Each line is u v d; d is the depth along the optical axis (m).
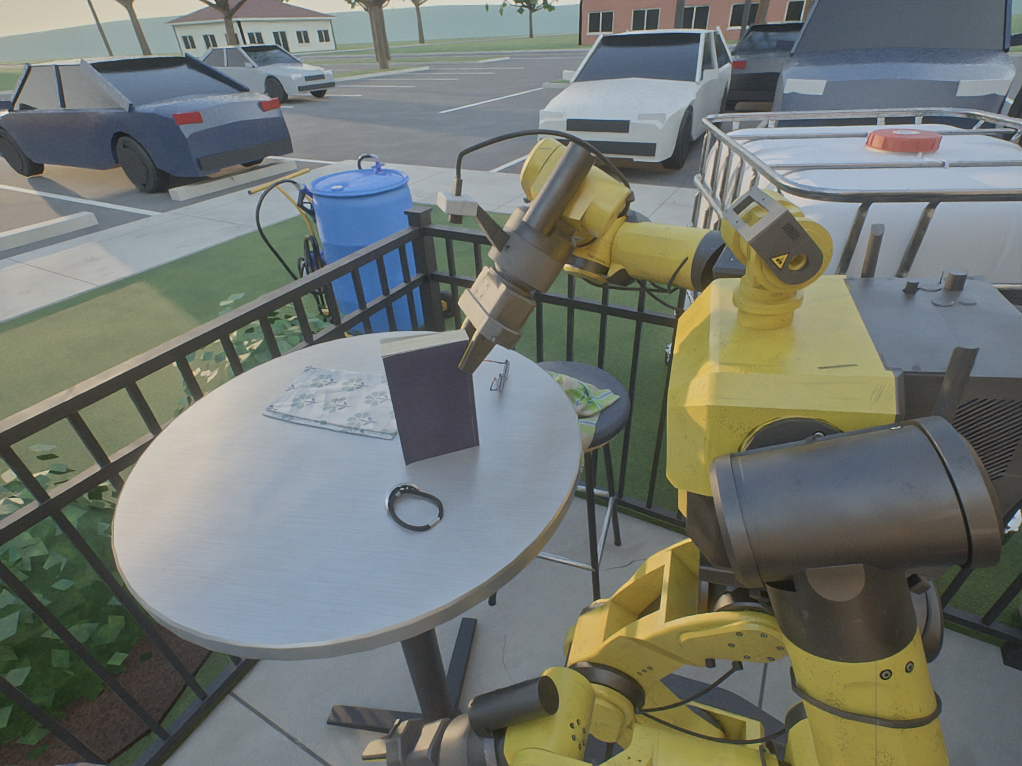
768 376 0.440
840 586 0.334
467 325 0.678
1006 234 1.222
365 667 1.545
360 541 0.621
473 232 1.600
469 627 1.601
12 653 1.309
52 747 1.359
